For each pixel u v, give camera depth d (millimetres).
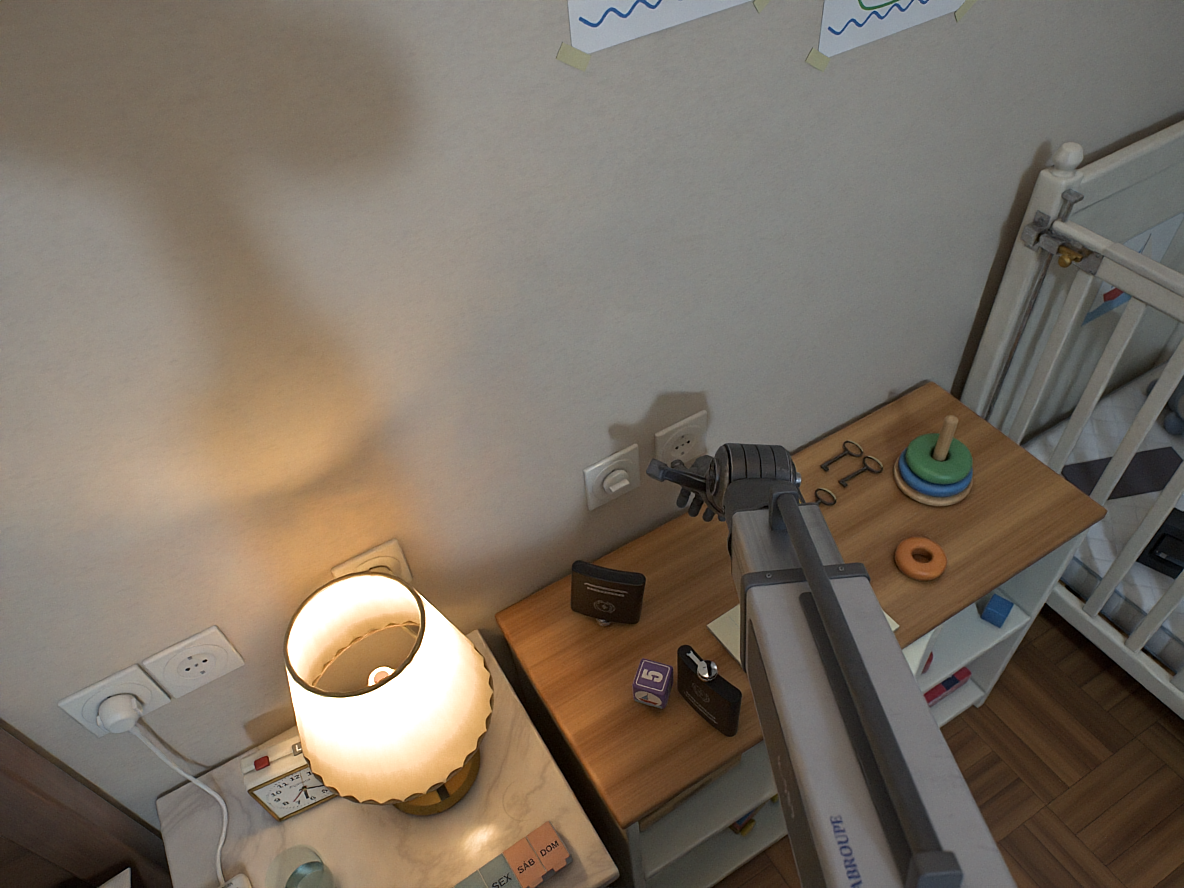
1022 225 1179
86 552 769
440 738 824
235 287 683
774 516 685
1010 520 1183
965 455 1197
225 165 620
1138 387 1654
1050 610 1767
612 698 1052
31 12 510
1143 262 1056
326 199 676
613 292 907
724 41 777
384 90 646
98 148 571
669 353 1019
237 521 838
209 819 1009
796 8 796
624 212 845
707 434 1172
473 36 655
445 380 863
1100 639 1390
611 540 1216
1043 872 1436
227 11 560
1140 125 1249
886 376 1330
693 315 998
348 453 857
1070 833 1474
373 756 801
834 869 435
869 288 1152
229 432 768
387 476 906
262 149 627
